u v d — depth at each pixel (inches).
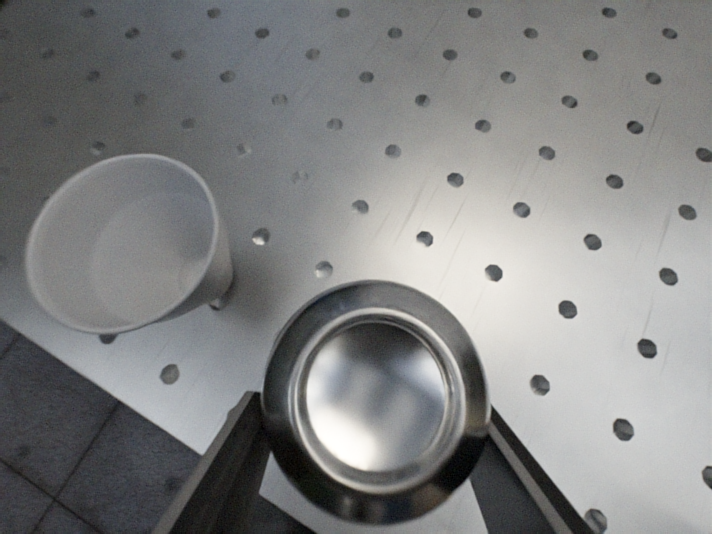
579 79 9.50
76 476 32.28
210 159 9.00
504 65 9.69
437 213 8.42
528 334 7.53
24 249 8.37
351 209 8.50
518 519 2.63
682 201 8.37
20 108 9.61
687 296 7.70
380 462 3.12
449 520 6.56
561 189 8.53
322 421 3.24
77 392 34.47
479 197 8.52
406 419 3.29
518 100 9.34
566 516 2.29
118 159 5.44
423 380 3.36
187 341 7.65
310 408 3.25
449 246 8.16
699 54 9.66
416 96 9.44
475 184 8.62
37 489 32.04
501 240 8.18
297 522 25.18
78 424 33.60
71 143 9.24
